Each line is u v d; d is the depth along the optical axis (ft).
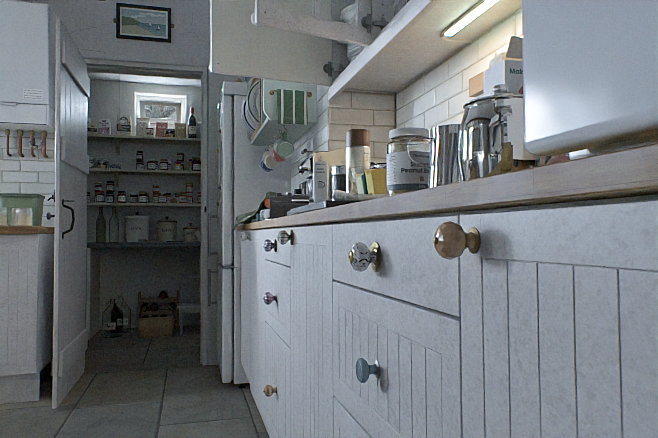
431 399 2.197
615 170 1.170
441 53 6.087
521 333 1.608
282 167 10.271
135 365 11.922
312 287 4.286
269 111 7.858
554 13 1.620
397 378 2.551
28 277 9.292
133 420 8.385
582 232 1.360
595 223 1.317
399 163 2.865
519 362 1.618
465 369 1.926
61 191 9.108
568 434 1.413
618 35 1.381
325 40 7.377
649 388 1.168
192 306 15.588
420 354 2.301
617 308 1.254
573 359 1.394
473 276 1.872
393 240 2.598
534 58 1.710
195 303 16.052
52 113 10.716
